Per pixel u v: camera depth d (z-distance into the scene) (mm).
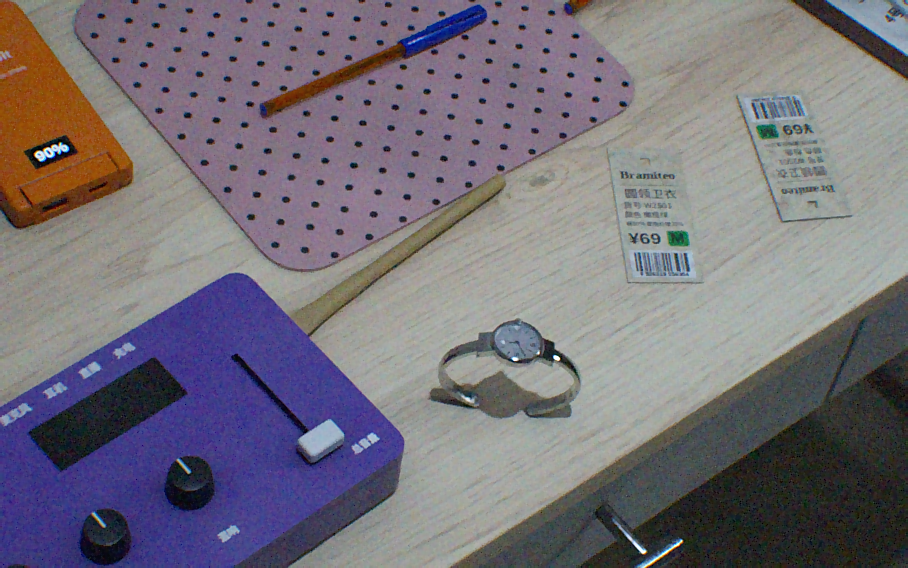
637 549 1028
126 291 996
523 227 1049
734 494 1856
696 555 1812
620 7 1157
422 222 1044
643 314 1022
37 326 978
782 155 1098
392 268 1023
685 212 1066
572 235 1049
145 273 1005
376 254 1027
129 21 1106
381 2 1136
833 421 1919
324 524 906
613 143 1092
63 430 901
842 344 1115
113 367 925
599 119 1098
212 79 1086
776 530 1837
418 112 1087
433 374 985
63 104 1046
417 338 998
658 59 1135
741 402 1071
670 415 985
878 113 1127
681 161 1089
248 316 950
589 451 967
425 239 1028
